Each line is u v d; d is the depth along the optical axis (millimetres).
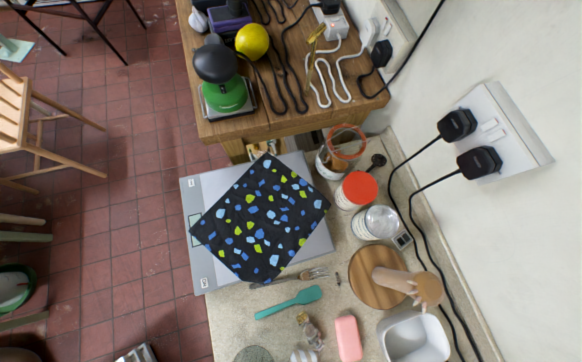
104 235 1223
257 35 497
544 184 311
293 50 577
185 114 1510
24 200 1252
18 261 1153
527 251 354
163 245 1228
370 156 627
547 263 331
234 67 399
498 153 323
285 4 628
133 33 1710
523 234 354
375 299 488
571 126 270
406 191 595
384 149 638
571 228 294
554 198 304
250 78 537
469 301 477
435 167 495
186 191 510
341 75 553
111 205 1280
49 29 1663
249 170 534
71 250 1187
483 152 324
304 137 1022
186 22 582
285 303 484
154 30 1736
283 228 494
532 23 281
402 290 383
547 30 270
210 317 470
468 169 351
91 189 1300
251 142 650
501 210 378
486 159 321
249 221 494
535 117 302
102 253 1193
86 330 1078
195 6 557
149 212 1281
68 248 1189
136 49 1664
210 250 469
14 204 1242
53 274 1144
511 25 302
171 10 1821
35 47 1601
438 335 456
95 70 1576
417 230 566
